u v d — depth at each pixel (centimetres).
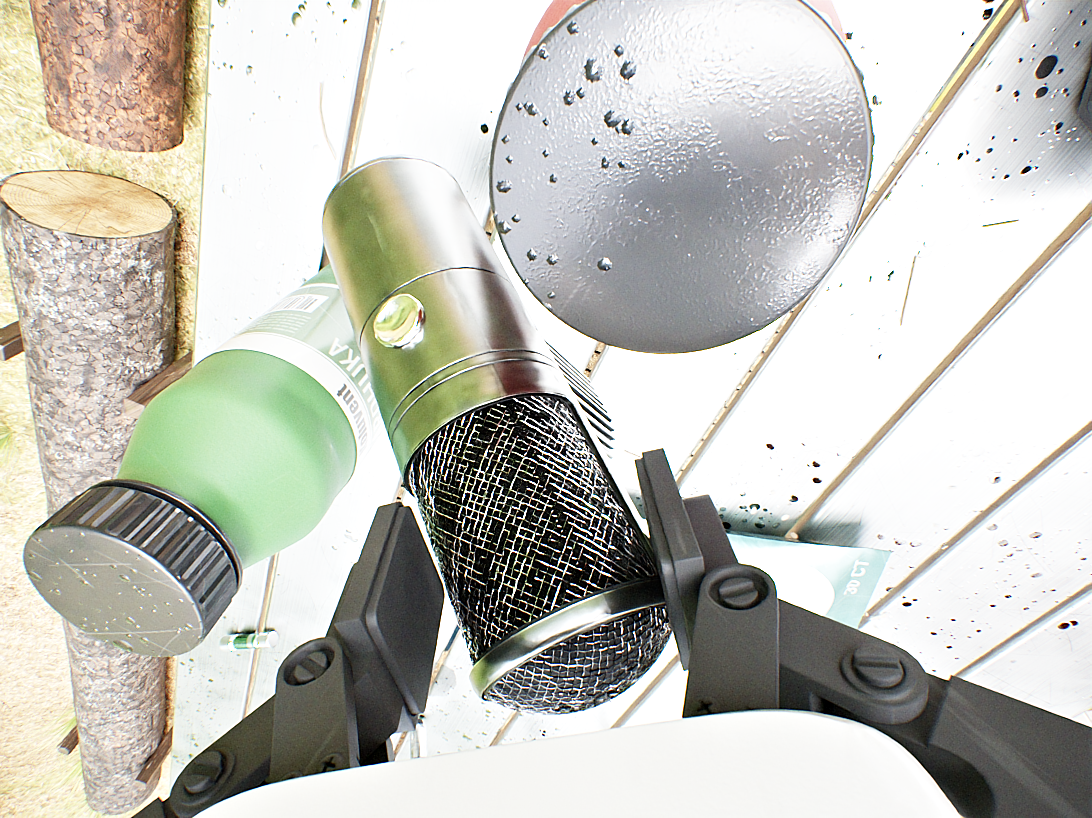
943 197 26.2
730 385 32.7
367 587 12.4
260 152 30.8
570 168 9.2
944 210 26.4
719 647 9.5
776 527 37.0
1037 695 40.1
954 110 24.6
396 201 20.2
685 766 7.3
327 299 26.8
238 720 62.9
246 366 22.0
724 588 10.5
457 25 26.2
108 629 18.9
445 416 16.0
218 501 19.1
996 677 40.0
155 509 17.5
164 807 10.5
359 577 12.7
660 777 7.2
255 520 20.0
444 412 16.1
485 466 15.4
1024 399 30.1
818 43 7.8
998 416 30.8
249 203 32.4
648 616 13.9
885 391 31.2
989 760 8.0
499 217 9.8
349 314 20.4
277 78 28.8
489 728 54.7
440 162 29.4
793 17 7.8
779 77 8.1
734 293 9.7
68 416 117.8
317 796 8.1
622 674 14.2
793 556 34.8
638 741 7.7
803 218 9.0
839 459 33.8
